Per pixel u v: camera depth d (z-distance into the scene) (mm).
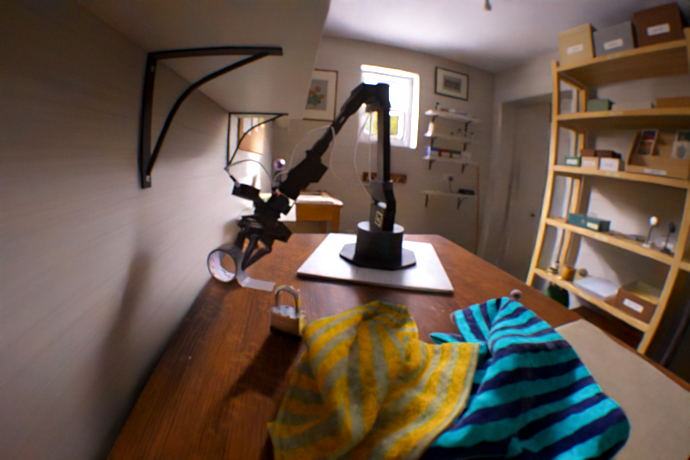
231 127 772
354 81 2293
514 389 180
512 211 2640
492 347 247
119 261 244
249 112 727
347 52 2219
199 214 532
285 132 2307
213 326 363
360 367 244
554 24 1245
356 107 574
